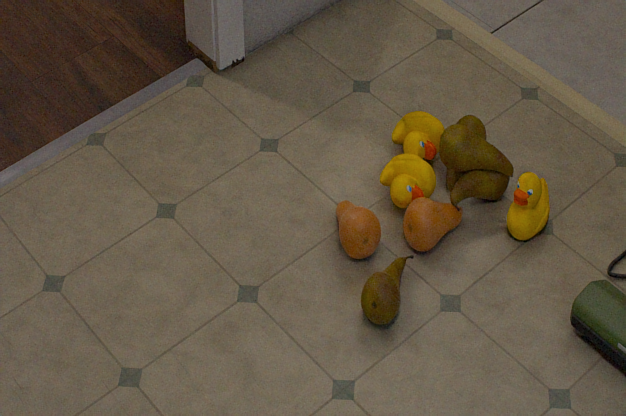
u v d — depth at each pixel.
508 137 2.173
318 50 2.370
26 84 2.311
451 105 2.241
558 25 2.425
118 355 1.818
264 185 2.089
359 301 1.892
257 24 2.351
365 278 1.927
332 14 2.459
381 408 1.741
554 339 1.828
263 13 2.352
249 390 1.768
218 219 2.030
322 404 1.748
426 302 1.888
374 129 2.193
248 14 2.325
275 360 1.809
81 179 2.108
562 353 1.808
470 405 1.741
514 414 1.728
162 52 2.375
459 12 2.459
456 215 1.985
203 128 2.203
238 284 1.922
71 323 1.866
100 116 2.229
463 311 1.873
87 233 2.010
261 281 1.926
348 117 2.219
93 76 2.324
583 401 1.741
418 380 1.777
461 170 1.997
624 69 2.318
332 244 1.983
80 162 2.141
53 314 1.880
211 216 2.035
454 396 1.754
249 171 2.116
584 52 2.358
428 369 1.791
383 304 1.815
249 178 2.103
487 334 1.838
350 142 2.168
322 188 2.081
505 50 2.354
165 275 1.938
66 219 2.035
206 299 1.899
